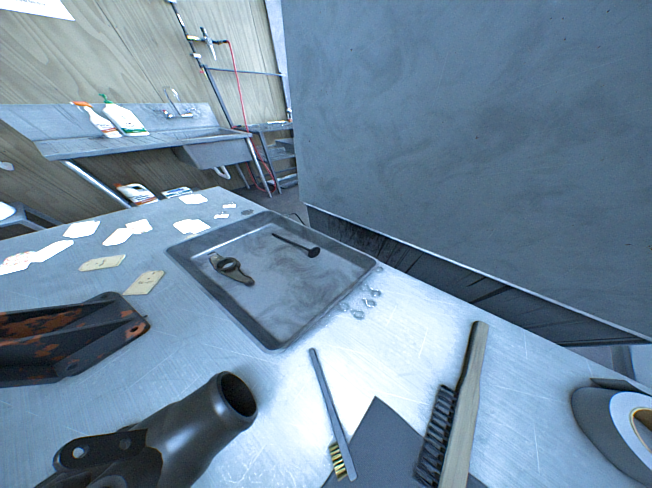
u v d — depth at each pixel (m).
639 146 0.196
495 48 0.209
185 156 1.641
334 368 0.283
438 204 0.363
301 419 0.238
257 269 0.430
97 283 0.391
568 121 0.212
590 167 0.224
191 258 0.450
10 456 0.208
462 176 0.309
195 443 0.157
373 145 0.363
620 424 0.213
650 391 0.272
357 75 0.304
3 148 1.244
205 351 0.296
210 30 1.550
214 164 1.724
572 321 0.370
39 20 1.081
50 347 0.253
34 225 1.260
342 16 0.268
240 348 0.301
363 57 0.284
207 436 0.161
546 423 0.242
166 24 1.385
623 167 0.210
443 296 0.391
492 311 0.486
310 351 0.295
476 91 0.239
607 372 0.290
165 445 0.152
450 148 0.294
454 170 0.310
